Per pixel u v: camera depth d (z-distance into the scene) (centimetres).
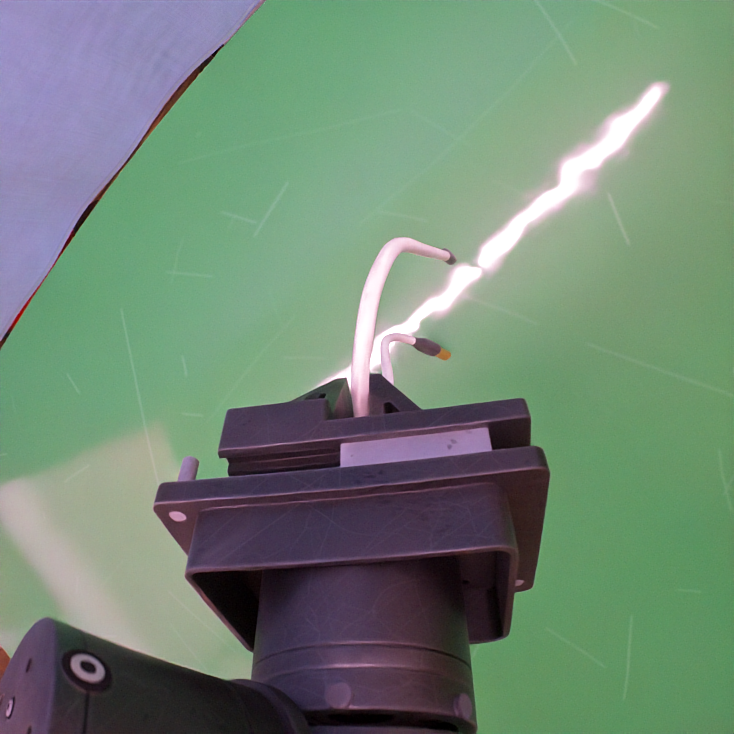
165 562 61.8
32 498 66.8
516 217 46.2
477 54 44.8
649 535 46.7
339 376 52.5
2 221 48.5
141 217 56.0
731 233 41.3
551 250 45.8
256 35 49.8
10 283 56.5
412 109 47.1
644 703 48.8
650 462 45.9
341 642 11.8
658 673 48.1
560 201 45.0
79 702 6.7
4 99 37.0
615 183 43.5
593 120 43.1
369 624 12.1
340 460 16.0
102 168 53.8
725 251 41.7
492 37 44.2
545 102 44.0
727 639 45.7
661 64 40.7
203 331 55.8
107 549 64.2
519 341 47.6
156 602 63.3
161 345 57.5
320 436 15.6
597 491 47.5
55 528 66.4
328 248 51.0
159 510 14.9
